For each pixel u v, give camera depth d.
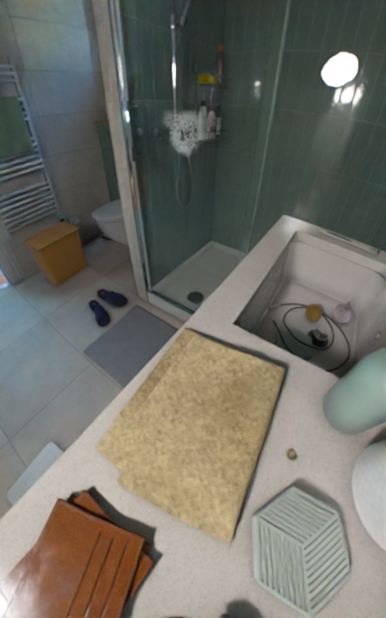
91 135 1.734
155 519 0.186
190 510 0.188
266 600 0.138
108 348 1.329
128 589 0.138
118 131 0.866
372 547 0.157
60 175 1.692
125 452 0.229
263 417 0.245
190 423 0.247
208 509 0.187
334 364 0.494
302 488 0.203
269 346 0.340
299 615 0.129
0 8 0.843
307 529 0.168
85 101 1.534
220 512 0.183
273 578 0.144
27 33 1.005
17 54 1.031
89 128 1.686
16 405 1.040
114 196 2.178
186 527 0.181
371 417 0.194
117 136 0.887
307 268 0.674
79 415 1.035
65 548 0.155
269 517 0.178
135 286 1.743
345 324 0.584
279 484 0.207
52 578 0.138
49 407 1.051
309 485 0.204
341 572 0.141
